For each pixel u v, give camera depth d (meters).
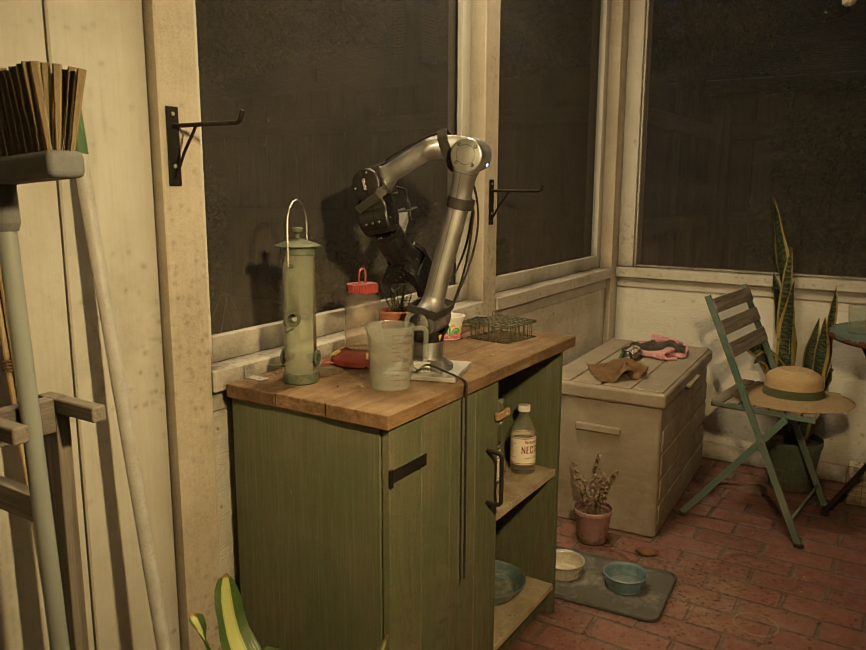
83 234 1.283
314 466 1.462
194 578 1.531
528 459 2.046
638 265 3.489
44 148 0.836
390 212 1.595
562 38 2.982
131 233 1.361
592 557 2.498
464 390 1.552
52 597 0.979
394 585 1.419
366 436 1.382
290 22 1.734
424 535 1.493
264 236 1.730
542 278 2.945
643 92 3.364
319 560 1.492
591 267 3.377
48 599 0.979
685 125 4.709
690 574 2.402
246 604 1.628
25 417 0.944
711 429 3.405
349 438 1.405
